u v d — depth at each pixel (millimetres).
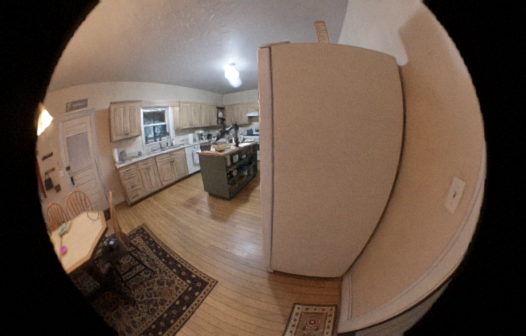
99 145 1211
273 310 564
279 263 867
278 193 691
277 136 614
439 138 149
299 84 511
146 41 783
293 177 638
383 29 256
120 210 1468
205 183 2373
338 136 513
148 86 2145
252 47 1709
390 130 401
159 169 2377
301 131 568
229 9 749
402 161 428
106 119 1294
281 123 590
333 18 751
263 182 706
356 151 496
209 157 2157
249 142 2965
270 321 456
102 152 1299
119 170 1454
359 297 350
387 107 380
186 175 3199
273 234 788
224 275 917
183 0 416
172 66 1822
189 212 1886
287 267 854
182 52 1455
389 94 355
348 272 701
